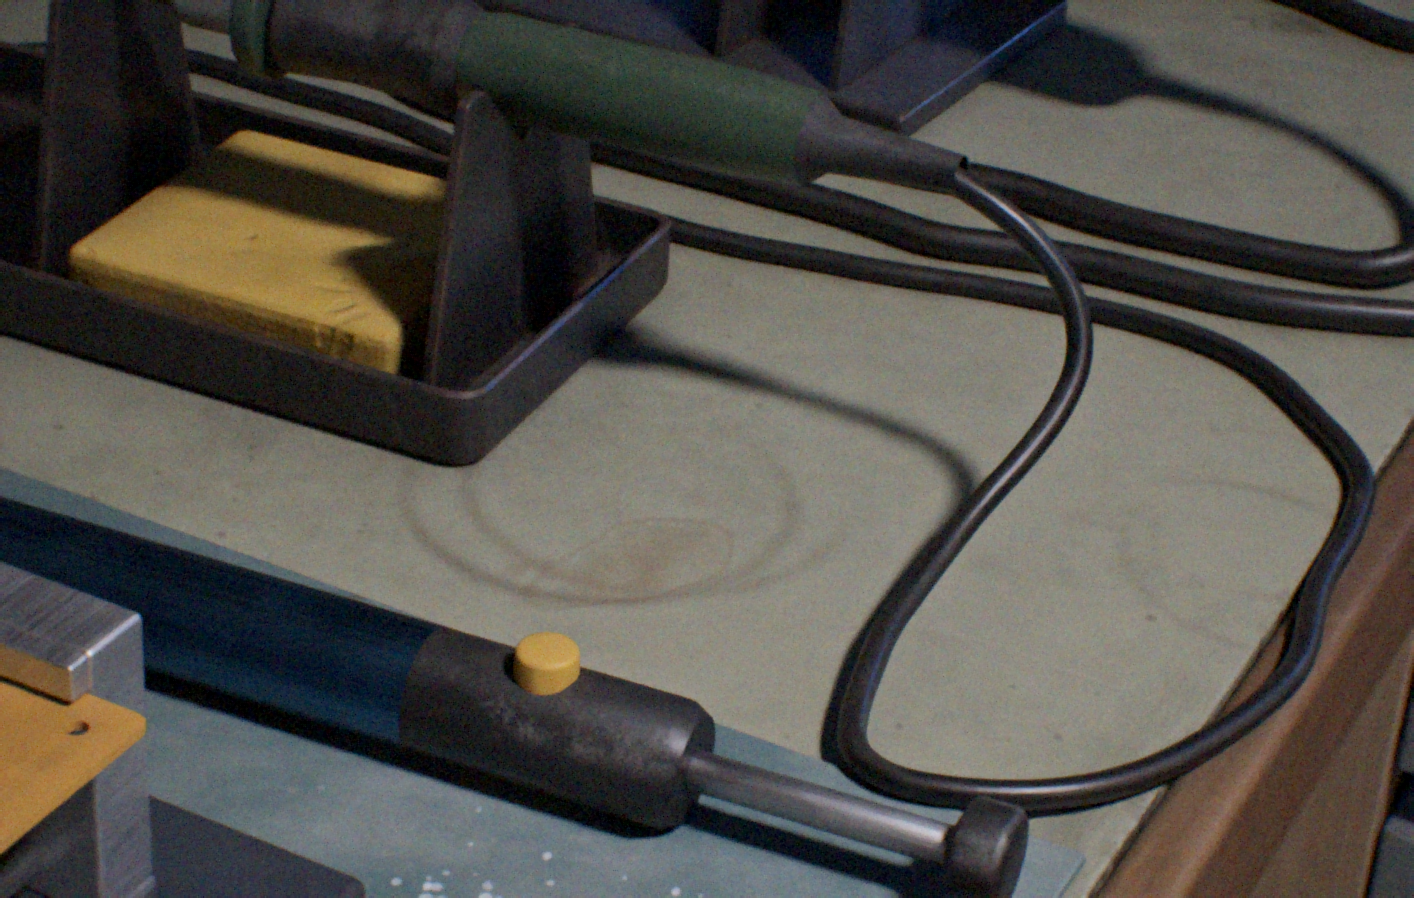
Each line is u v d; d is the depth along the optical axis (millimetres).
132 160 614
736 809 468
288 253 586
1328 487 567
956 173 530
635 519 543
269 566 519
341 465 553
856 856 460
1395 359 612
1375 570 544
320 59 567
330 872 440
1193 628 523
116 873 425
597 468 557
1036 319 618
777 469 561
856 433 574
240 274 578
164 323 567
